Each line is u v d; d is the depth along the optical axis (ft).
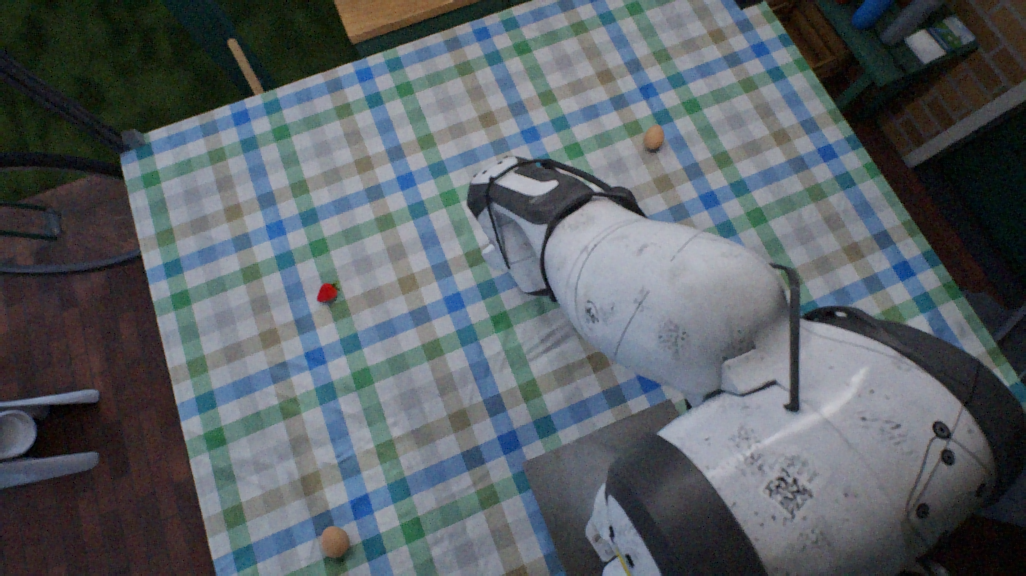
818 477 0.648
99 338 5.736
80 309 5.827
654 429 2.773
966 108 5.384
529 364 2.920
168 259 3.097
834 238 3.119
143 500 5.281
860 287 3.035
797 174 3.235
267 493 2.741
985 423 0.684
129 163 3.272
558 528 2.643
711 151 3.281
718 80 3.423
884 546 0.636
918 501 0.649
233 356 2.938
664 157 3.271
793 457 0.667
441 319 2.992
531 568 2.639
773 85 3.411
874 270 3.063
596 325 0.999
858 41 5.011
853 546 0.628
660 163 3.259
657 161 3.263
